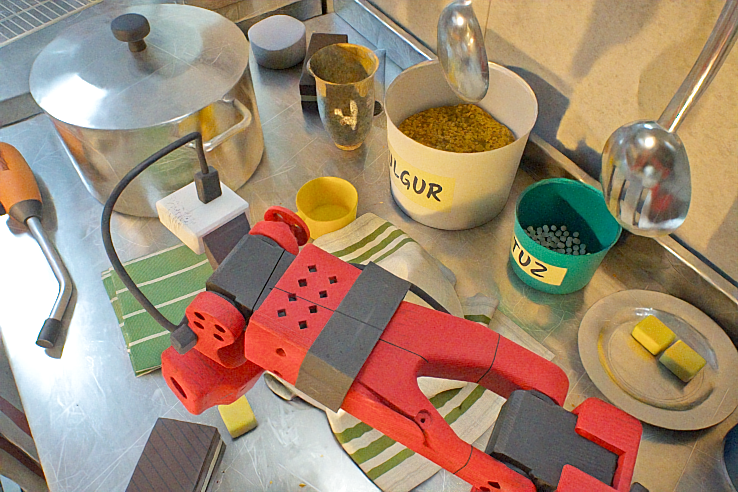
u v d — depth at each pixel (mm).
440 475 509
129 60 634
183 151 629
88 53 646
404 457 515
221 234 318
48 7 987
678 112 314
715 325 580
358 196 714
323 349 235
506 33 692
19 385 567
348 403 245
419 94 696
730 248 567
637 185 339
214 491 504
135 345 582
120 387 564
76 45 660
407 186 652
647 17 533
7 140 784
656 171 327
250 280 251
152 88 610
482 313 594
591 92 624
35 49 913
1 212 678
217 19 705
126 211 689
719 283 569
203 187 313
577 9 593
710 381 552
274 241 267
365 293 254
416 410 239
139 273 638
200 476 474
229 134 606
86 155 631
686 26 507
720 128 522
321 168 745
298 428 536
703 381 554
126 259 659
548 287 614
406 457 515
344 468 514
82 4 962
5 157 706
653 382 554
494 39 714
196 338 266
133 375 571
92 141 608
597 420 243
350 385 232
